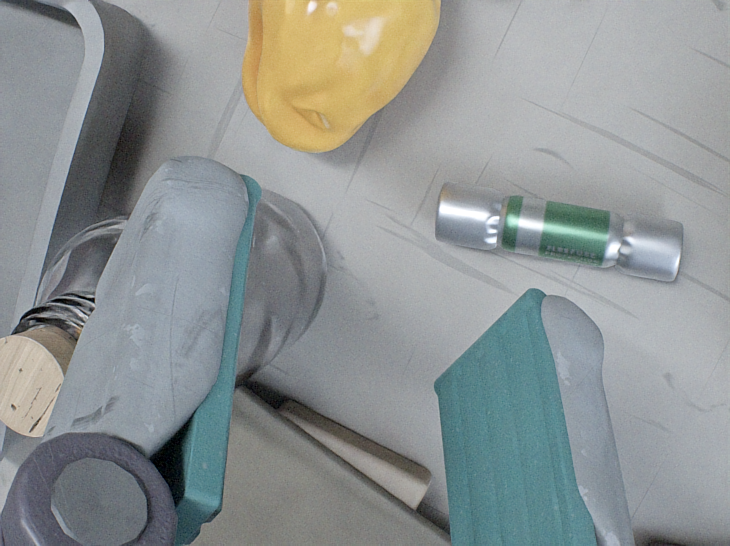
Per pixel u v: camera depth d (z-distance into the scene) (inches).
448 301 8.39
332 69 6.89
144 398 3.32
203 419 3.39
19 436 8.95
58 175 7.76
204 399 3.45
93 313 3.90
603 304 8.08
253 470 8.52
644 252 7.41
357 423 8.80
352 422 8.80
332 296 8.63
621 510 4.22
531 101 7.92
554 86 7.85
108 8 7.98
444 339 8.46
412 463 8.64
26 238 9.11
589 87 7.78
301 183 8.51
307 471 8.40
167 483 3.43
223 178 4.17
